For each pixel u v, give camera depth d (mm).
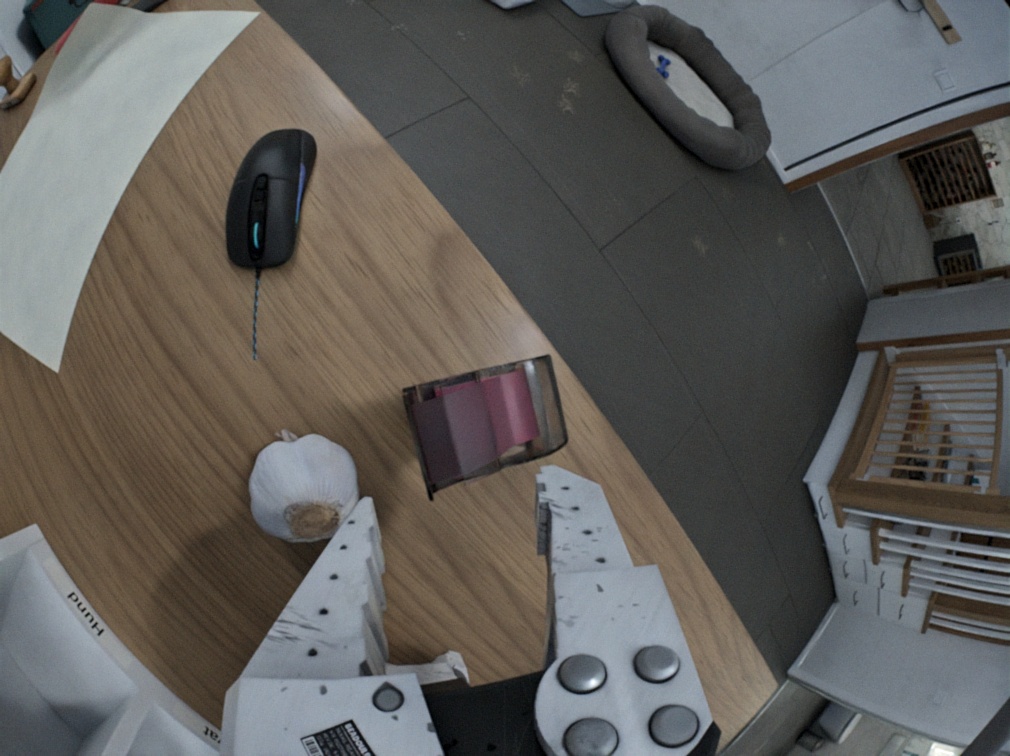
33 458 118
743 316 1283
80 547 128
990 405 869
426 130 954
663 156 1201
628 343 1117
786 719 1577
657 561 242
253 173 150
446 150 970
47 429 125
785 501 1363
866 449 1238
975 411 769
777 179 1440
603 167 1117
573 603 53
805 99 1052
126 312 149
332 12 854
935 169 2199
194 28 146
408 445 197
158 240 155
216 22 152
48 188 115
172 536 154
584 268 1081
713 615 261
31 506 113
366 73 899
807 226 1496
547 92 1071
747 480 1275
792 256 1424
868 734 1215
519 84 1042
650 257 1155
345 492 153
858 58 689
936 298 1205
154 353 155
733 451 1248
